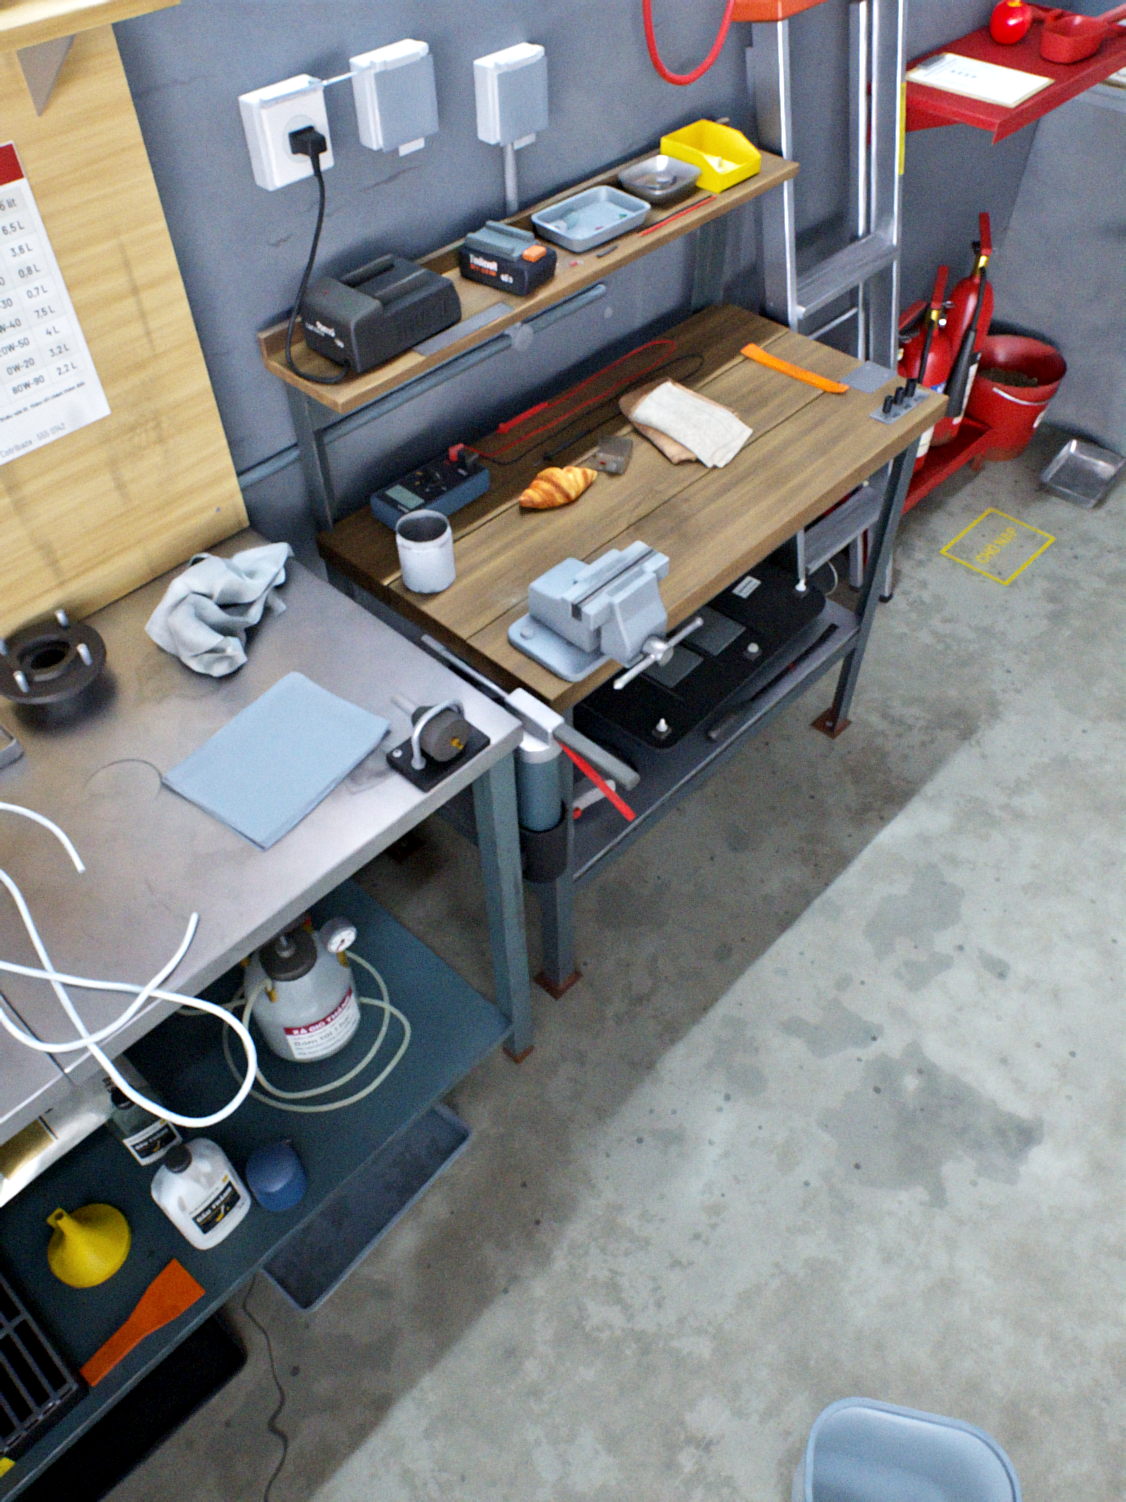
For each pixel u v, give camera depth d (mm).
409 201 1512
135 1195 1652
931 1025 1987
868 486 2520
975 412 2988
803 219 2232
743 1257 1736
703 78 1806
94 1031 1063
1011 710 2476
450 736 1234
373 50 1356
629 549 1400
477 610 1516
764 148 1853
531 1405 1608
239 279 1386
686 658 2085
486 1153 1845
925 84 2129
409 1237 1760
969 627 2649
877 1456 1524
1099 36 2184
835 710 2442
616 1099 1903
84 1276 1556
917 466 2849
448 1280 1718
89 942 1126
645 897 2166
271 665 1380
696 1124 1874
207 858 1192
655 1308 1690
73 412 1275
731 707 2065
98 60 1104
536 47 1483
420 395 1717
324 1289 1708
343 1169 1674
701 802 2316
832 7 1950
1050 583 2748
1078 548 2834
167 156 1241
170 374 1343
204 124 1253
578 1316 1683
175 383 1354
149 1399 1614
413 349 1432
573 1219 1775
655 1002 2021
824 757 2392
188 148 1254
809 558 2369
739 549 1594
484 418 1851
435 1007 1846
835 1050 1958
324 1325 1678
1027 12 2218
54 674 1308
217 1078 1769
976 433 2996
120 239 1213
